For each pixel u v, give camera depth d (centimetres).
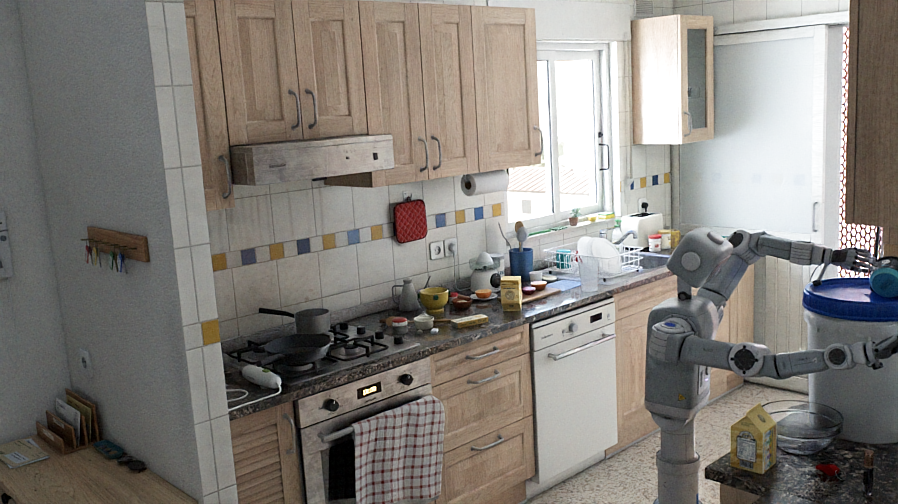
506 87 379.8
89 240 251.9
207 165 285.0
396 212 381.3
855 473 196.9
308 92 307.2
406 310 378.6
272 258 342.7
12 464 257.2
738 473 200.5
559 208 474.0
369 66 326.6
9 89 270.7
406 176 344.2
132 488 237.2
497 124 378.0
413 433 311.9
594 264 419.8
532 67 390.3
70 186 260.7
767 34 475.7
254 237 336.2
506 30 377.0
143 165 218.6
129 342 245.7
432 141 352.2
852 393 211.3
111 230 240.0
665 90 483.7
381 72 331.6
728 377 504.0
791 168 479.8
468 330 341.9
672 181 536.1
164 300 222.6
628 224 490.0
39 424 278.0
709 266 211.0
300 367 299.3
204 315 220.8
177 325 219.2
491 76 373.0
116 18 216.2
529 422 371.1
